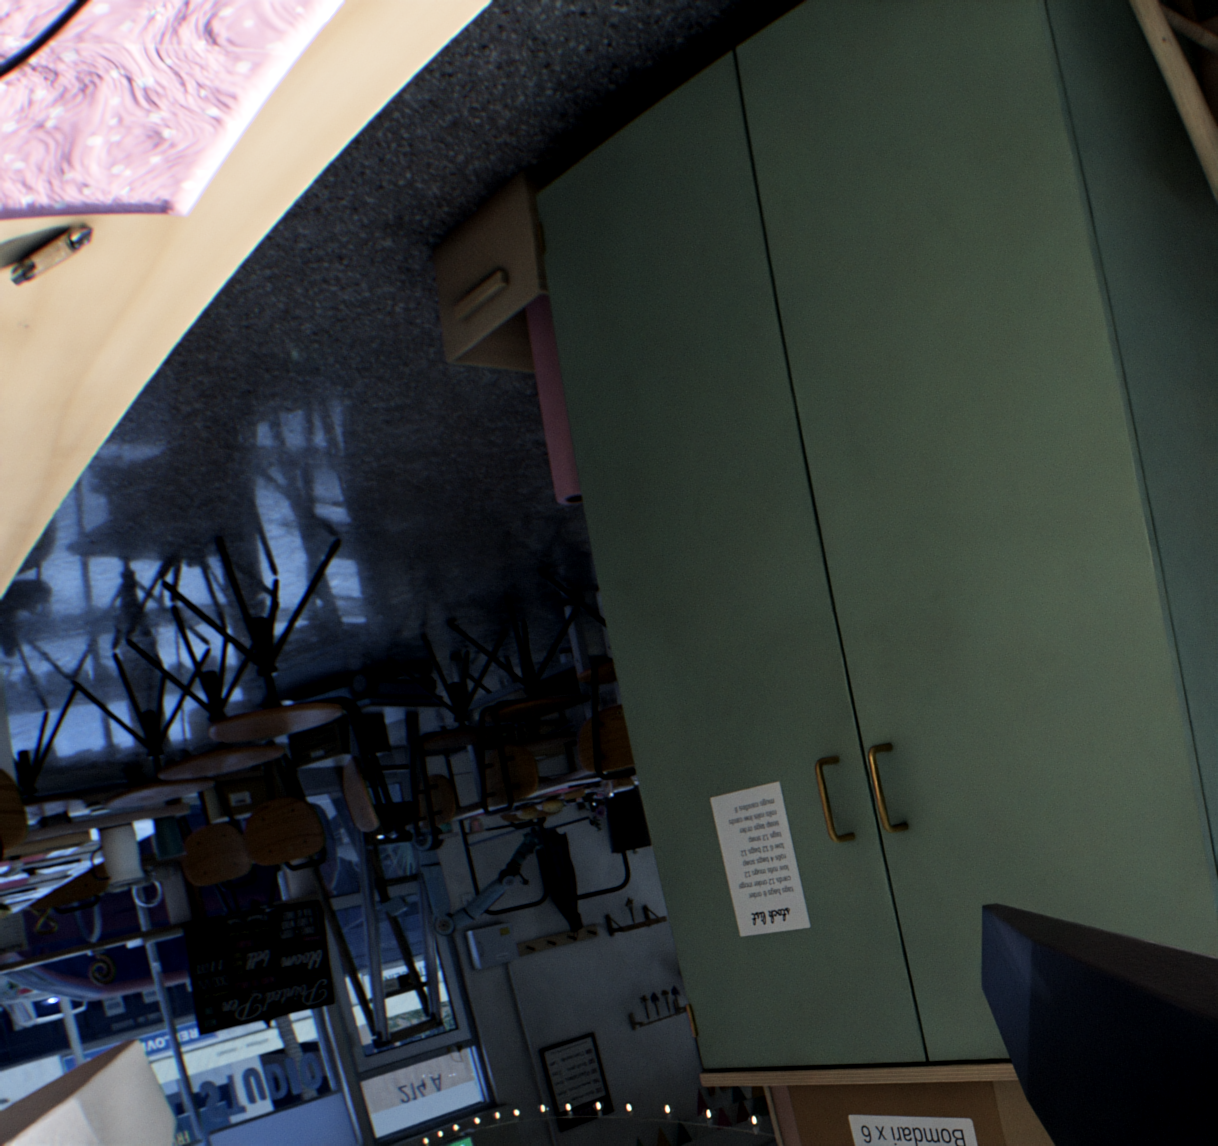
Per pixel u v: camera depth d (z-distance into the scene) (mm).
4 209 213
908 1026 1581
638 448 1613
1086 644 1320
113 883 2578
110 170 225
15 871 2770
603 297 1590
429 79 1351
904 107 1278
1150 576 1262
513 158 1627
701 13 1389
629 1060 9225
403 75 244
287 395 2210
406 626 4542
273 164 260
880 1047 1615
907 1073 1593
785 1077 1720
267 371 2071
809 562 1497
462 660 5379
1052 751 1374
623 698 1735
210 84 212
